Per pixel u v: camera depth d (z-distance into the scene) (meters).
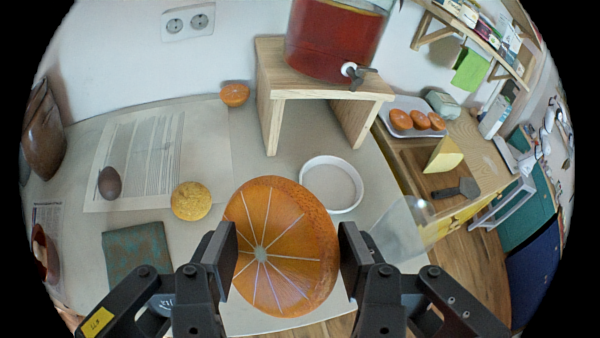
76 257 0.238
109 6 0.231
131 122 0.458
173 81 0.494
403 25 0.497
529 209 1.109
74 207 0.295
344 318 1.040
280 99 0.358
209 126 0.489
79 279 0.215
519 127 1.193
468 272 1.269
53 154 0.284
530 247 0.990
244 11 0.403
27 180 0.227
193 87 0.531
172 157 0.425
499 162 0.672
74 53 0.257
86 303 0.192
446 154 0.448
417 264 0.380
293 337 0.943
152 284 0.058
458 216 0.686
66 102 0.348
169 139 0.450
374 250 0.092
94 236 0.284
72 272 0.213
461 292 0.052
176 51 0.429
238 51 0.488
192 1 0.339
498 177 0.609
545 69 0.633
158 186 0.382
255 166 0.450
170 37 0.362
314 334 0.967
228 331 0.266
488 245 1.440
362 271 0.079
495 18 0.415
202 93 0.556
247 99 0.563
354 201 0.431
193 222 0.361
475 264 1.315
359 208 0.435
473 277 1.242
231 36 0.448
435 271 0.064
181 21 0.354
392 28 0.505
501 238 1.473
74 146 0.375
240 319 0.283
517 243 1.208
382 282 0.066
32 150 0.180
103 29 0.273
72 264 0.224
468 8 0.286
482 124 0.737
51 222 0.240
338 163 0.474
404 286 0.068
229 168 0.436
